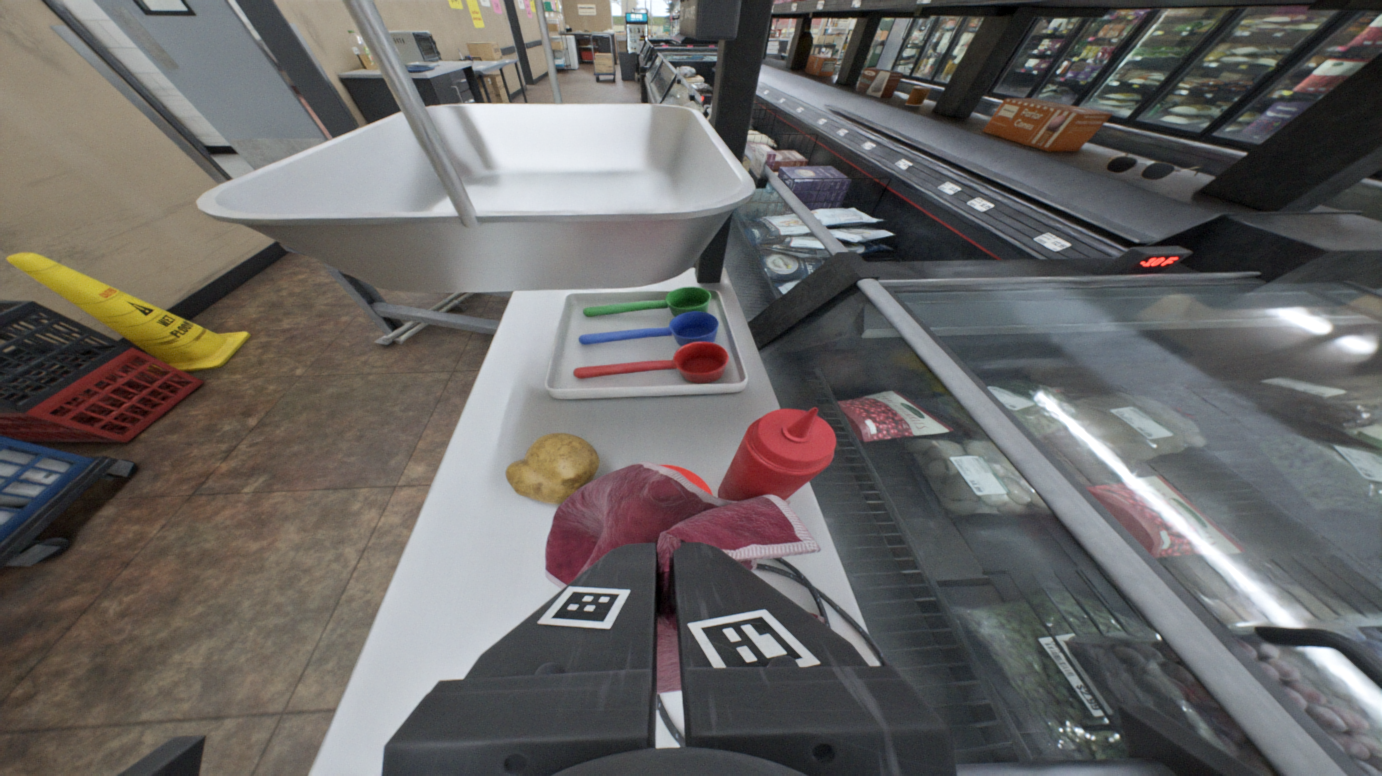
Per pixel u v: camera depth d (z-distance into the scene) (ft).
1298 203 2.278
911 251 4.723
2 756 2.458
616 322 1.784
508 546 1.031
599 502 0.740
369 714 0.781
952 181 3.900
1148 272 2.313
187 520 3.617
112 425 4.412
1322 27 8.940
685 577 0.343
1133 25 12.151
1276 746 0.753
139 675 2.765
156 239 5.638
